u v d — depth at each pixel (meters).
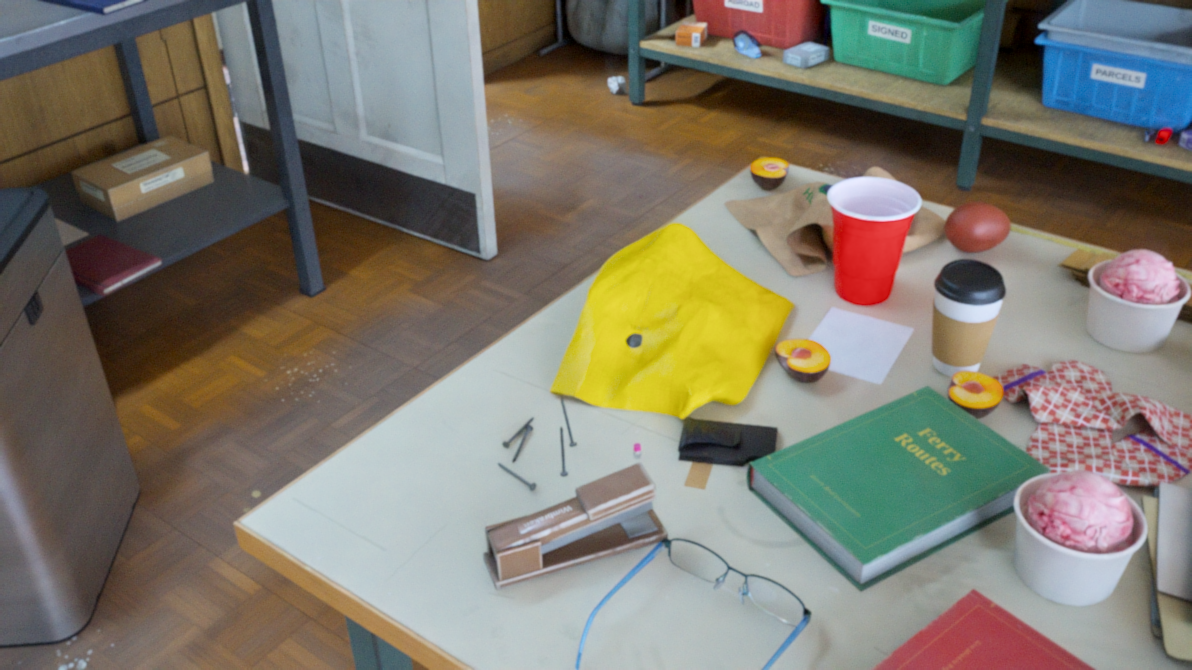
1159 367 1.139
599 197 3.175
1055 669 0.797
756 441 1.046
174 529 2.088
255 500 2.149
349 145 2.982
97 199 2.576
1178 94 2.840
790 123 3.573
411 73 2.737
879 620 0.873
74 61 2.785
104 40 2.129
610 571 0.923
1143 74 2.864
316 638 1.862
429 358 2.532
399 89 2.788
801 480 0.965
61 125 2.810
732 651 0.851
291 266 2.892
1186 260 2.808
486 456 1.049
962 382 1.085
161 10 2.204
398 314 2.688
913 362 1.157
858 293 1.239
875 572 0.904
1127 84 2.902
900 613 0.878
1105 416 1.051
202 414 2.379
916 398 1.057
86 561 1.899
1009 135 3.003
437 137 2.789
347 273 2.856
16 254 1.710
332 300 2.749
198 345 2.599
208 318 2.695
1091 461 0.998
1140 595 0.887
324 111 2.993
